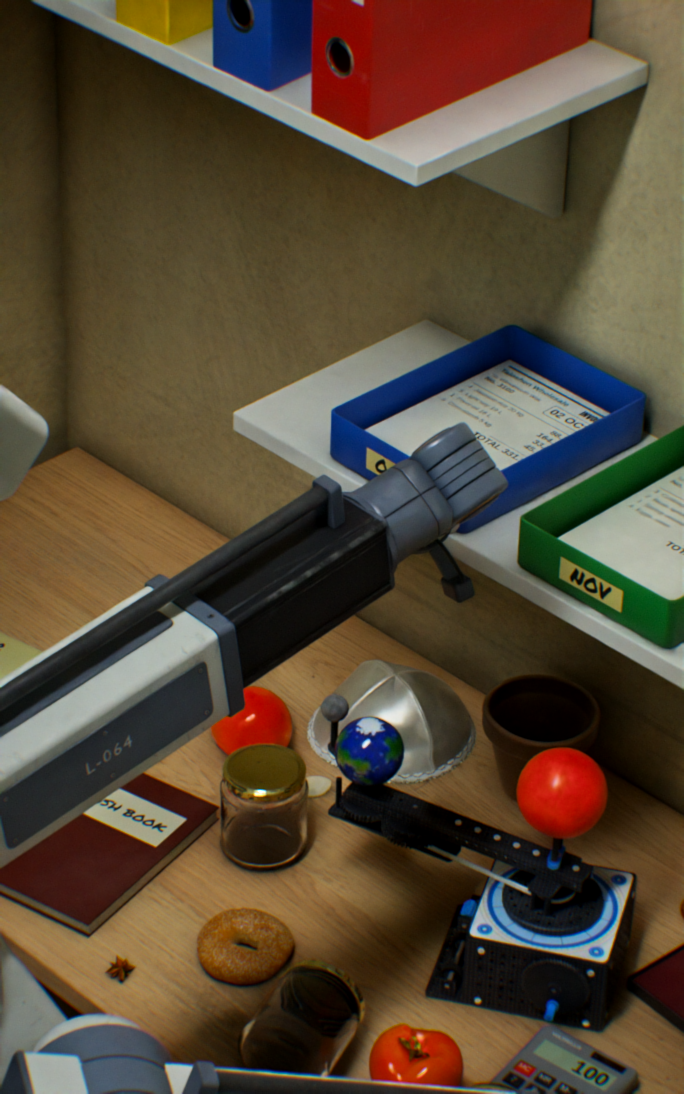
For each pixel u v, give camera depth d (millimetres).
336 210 2978
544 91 2542
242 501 3287
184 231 3172
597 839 2914
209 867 2864
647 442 2762
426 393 2787
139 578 3258
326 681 3113
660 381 2740
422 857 2884
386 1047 2574
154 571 3269
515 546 2616
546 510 2587
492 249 2834
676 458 2706
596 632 2534
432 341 2903
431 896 2838
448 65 2494
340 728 2998
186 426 3308
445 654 3131
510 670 3063
